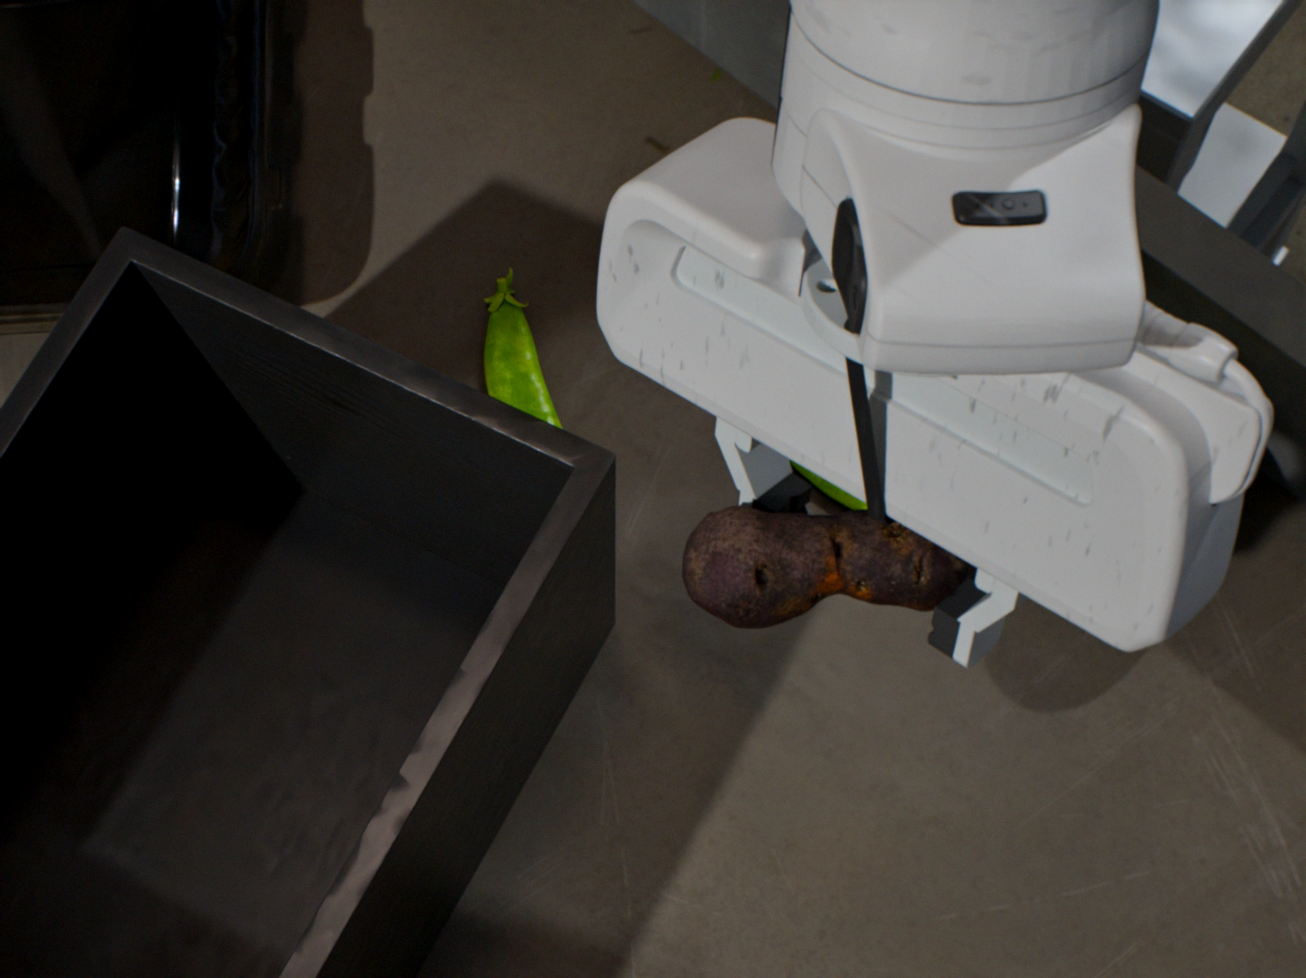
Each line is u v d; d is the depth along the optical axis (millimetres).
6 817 801
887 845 775
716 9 858
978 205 511
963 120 513
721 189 617
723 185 618
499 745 721
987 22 498
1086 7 498
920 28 504
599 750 798
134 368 764
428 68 903
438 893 740
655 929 774
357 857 649
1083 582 587
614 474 691
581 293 861
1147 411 547
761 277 604
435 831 693
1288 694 778
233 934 777
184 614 820
